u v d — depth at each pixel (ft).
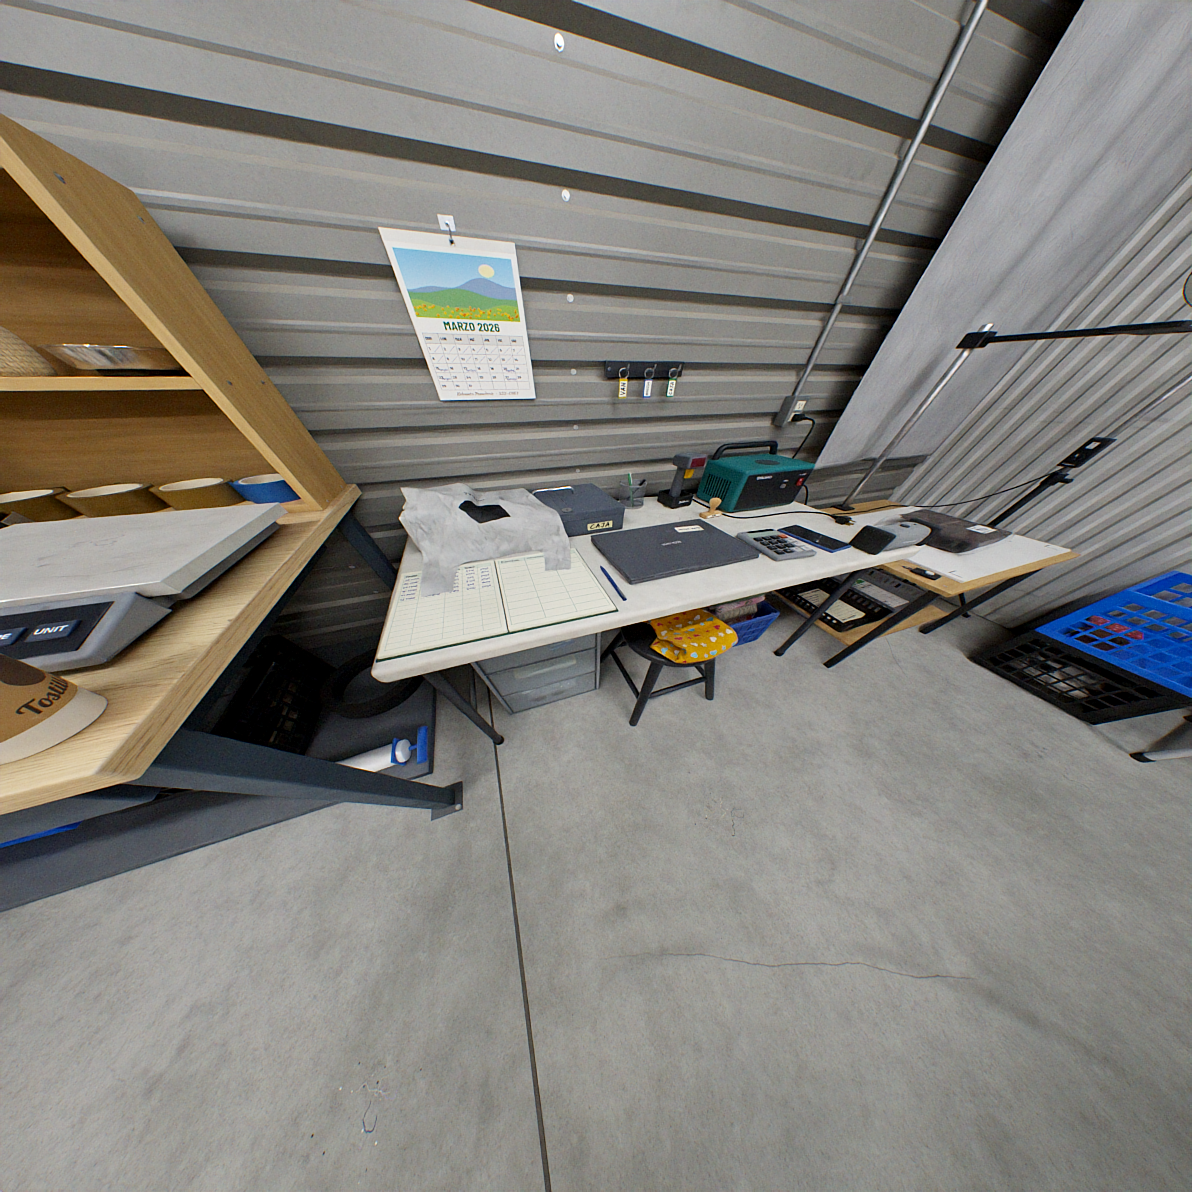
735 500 2.815
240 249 1.469
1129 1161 1.422
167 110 1.207
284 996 1.804
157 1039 1.688
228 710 1.967
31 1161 1.425
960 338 2.987
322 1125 1.493
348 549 2.823
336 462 2.266
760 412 3.106
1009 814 2.552
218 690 1.235
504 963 1.905
